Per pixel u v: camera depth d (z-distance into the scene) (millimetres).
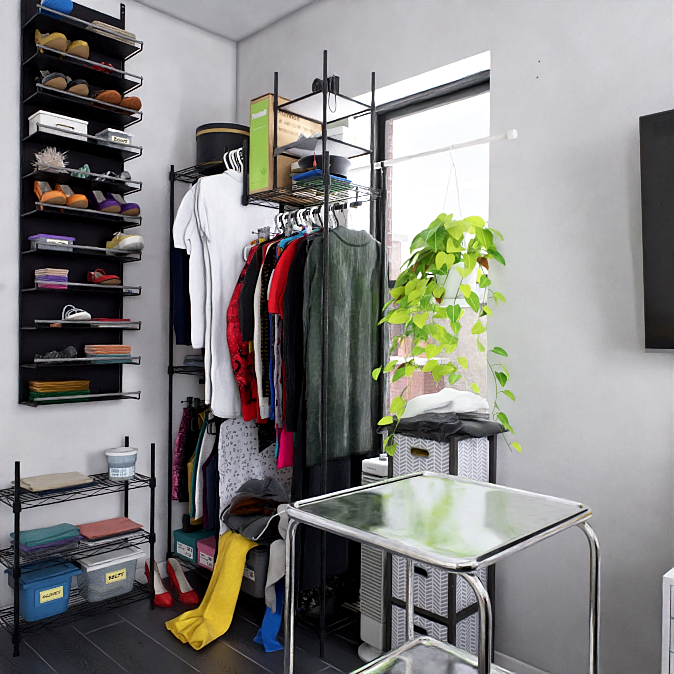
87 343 2918
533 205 2248
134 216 2872
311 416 2373
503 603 2330
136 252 2880
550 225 2202
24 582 2483
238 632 2644
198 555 3060
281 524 2586
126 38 2836
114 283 2780
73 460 2886
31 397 2687
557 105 2185
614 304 2047
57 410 2832
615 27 2046
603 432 2072
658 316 1885
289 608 1382
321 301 2411
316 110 2672
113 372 3010
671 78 1927
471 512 1327
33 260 2742
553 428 2194
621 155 2032
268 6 3108
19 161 2703
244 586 2736
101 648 2501
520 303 2283
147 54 3123
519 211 2286
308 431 2366
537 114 2237
